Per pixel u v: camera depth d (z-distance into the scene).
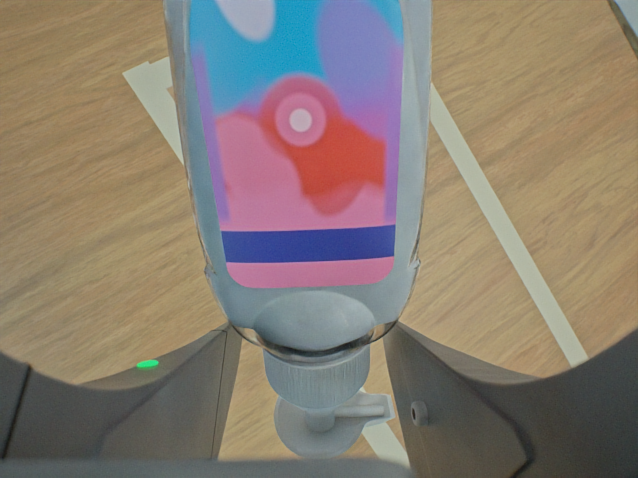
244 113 0.093
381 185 0.102
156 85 0.378
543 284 0.478
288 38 0.086
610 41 0.532
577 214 0.498
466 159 0.462
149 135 0.374
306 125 0.094
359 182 0.101
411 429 0.115
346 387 0.126
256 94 0.091
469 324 0.448
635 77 0.539
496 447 0.065
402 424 0.125
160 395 0.076
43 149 0.351
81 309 0.350
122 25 0.375
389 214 0.106
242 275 0.115
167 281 0.369
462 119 0.464
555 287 0.482
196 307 0.374
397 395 0.130
